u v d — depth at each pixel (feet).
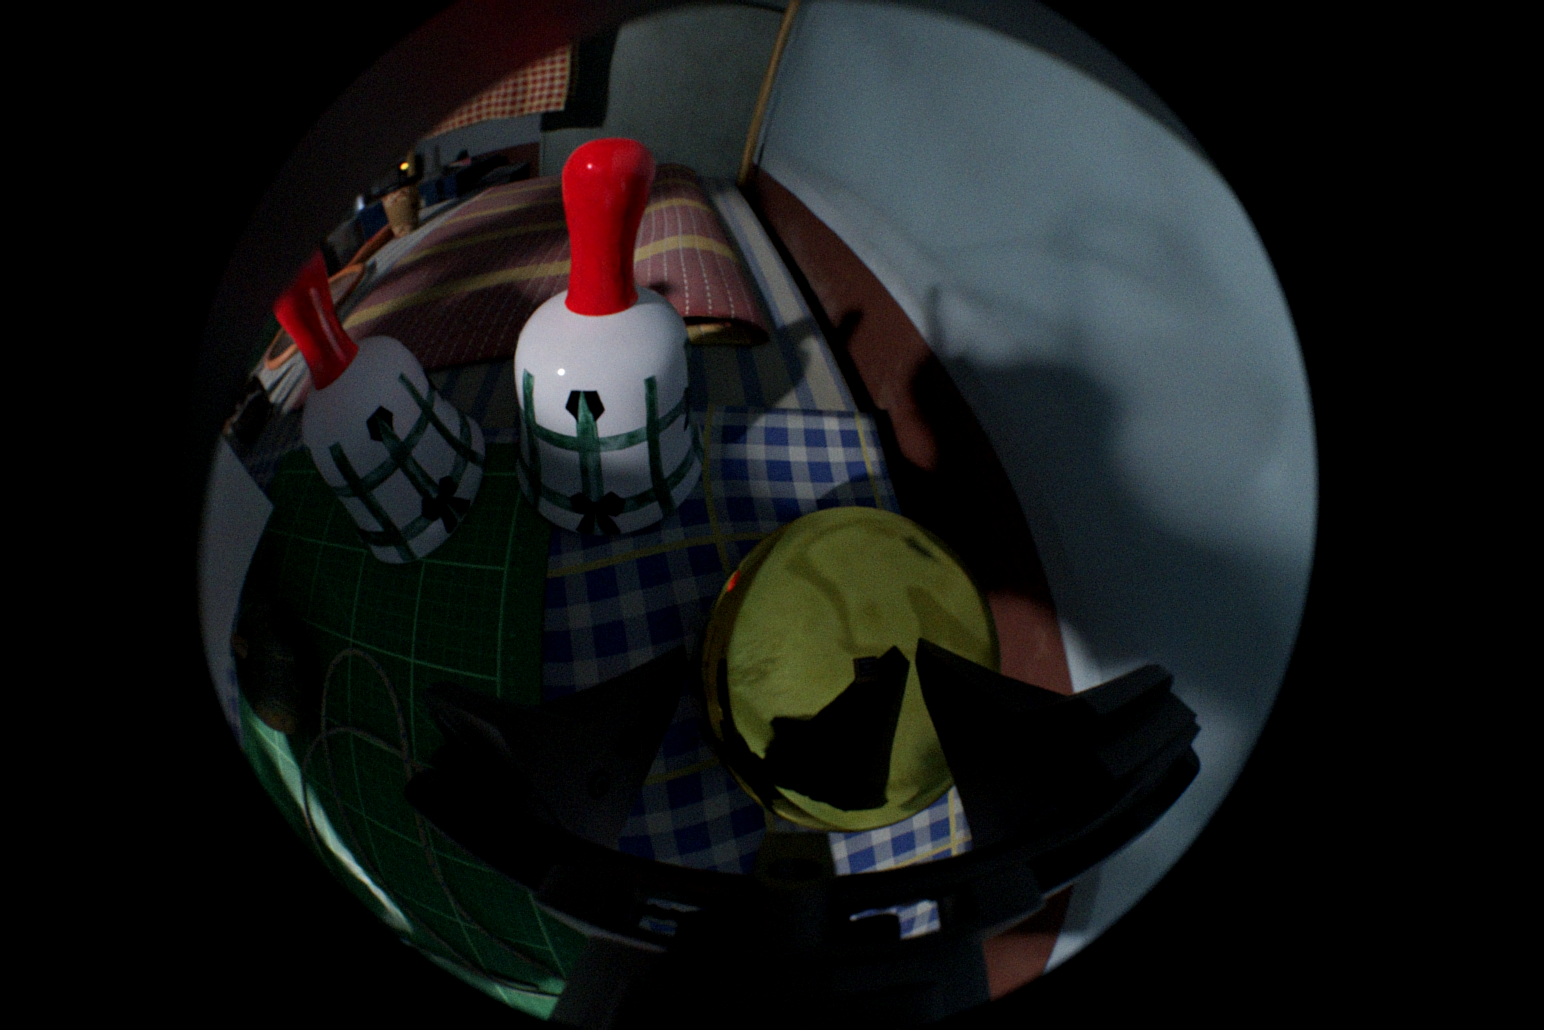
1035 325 0.508
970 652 0.371
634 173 0.214
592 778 0.194
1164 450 0.275
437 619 0.370
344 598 0.311
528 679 0.374
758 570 0.376
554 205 1.206
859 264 1.103
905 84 0.550
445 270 0.803
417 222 1.058
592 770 0.197
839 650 0.352
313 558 0.306
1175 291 0.184
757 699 0.307
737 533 0.567
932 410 0.860
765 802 0.252
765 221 2.059
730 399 0.716
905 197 0.784
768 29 1.048
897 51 0.475
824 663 0.341
